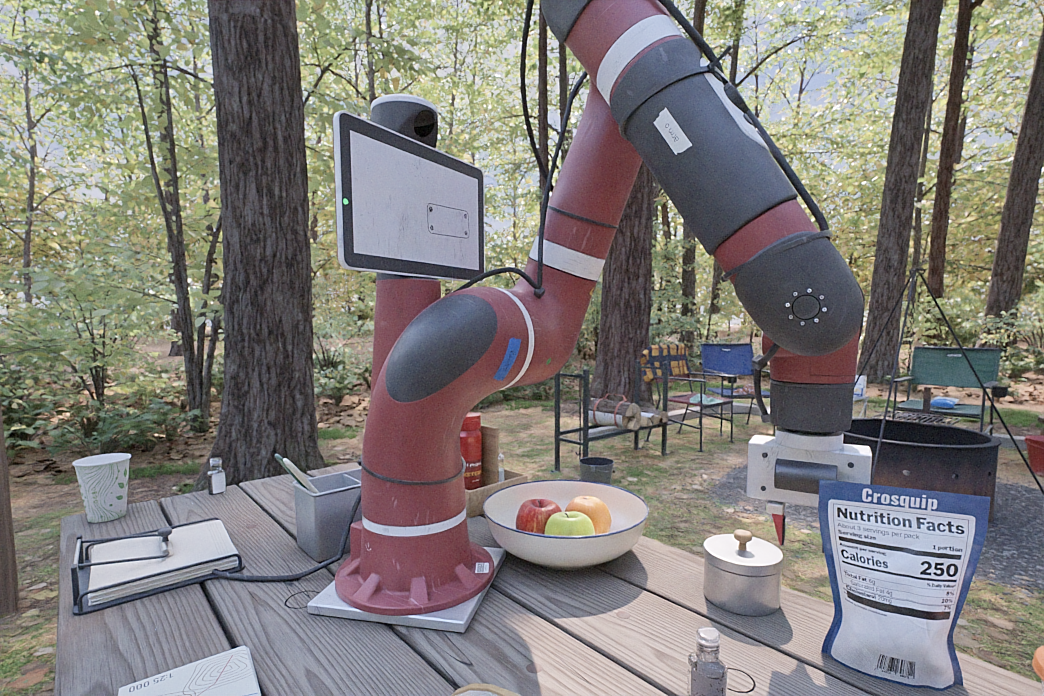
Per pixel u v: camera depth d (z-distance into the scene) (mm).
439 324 574
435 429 602
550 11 527
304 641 576
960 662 543
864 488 521
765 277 442
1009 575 2281
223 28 3162
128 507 1006
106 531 890
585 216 690
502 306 614
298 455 3578
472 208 723
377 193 575
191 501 1036
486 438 1002
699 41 483
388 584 632
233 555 732
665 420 4221
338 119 526
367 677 516
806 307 435
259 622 613
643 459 4204
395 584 630
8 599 2019
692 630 594
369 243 569
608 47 484
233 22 3149
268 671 527
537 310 674
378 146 573
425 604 606
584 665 534
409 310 628
